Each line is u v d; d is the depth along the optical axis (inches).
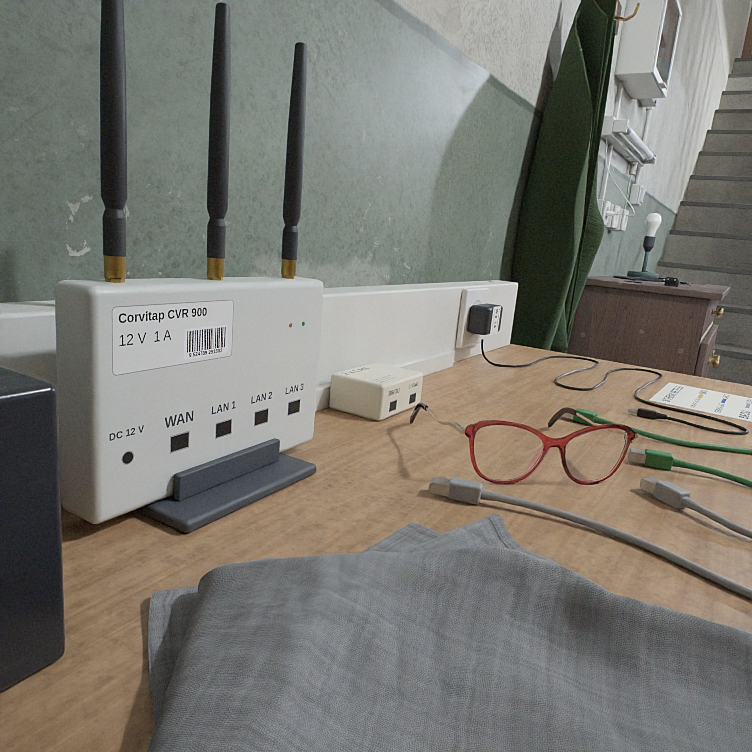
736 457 22.07
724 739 8.63
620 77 69.08
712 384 35.18
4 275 16.46
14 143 16.02
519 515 15.62
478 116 40.03
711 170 158.57
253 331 15.31
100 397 11.90
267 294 15.48
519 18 42.61
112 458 12.42
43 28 16.08
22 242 16.69
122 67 11.38
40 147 16.61
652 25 65.49
